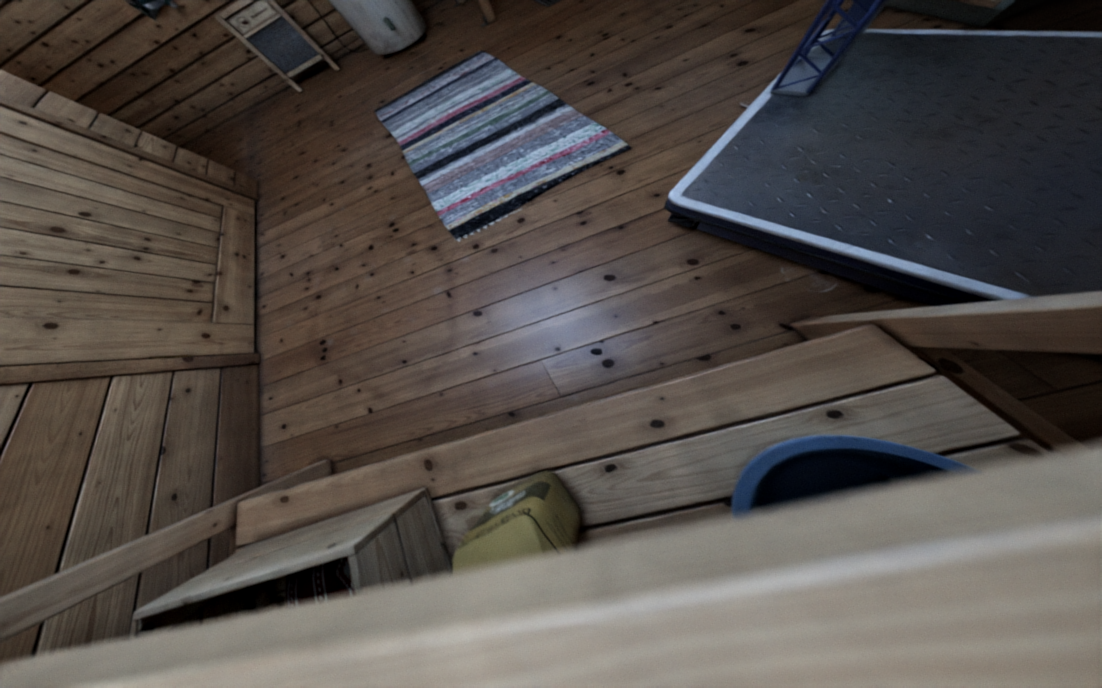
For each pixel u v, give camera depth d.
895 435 0.348
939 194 0.476
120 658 0.112
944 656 0.054
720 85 0.903
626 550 0.086
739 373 0.419
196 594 0.382
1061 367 0.462
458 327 0.829
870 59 0.614
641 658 0.065
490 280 0.862
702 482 0.383
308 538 0.438
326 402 0.860
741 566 0.069
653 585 0.072
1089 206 0.415
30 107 0.927
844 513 0.075
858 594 0.060
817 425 0.372
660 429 0.420
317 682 0.082
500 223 0.942
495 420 0.692
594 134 0.973
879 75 0.593
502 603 0.081
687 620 0.066
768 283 0.637
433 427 0.731
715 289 0.665
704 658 0.063
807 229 0.514
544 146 1.022
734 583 0.066
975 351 0.499
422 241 1.017
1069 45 0.509
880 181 0.511
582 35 1.239
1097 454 0.069
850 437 0.308
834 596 0.061
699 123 0.868
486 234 0.941
